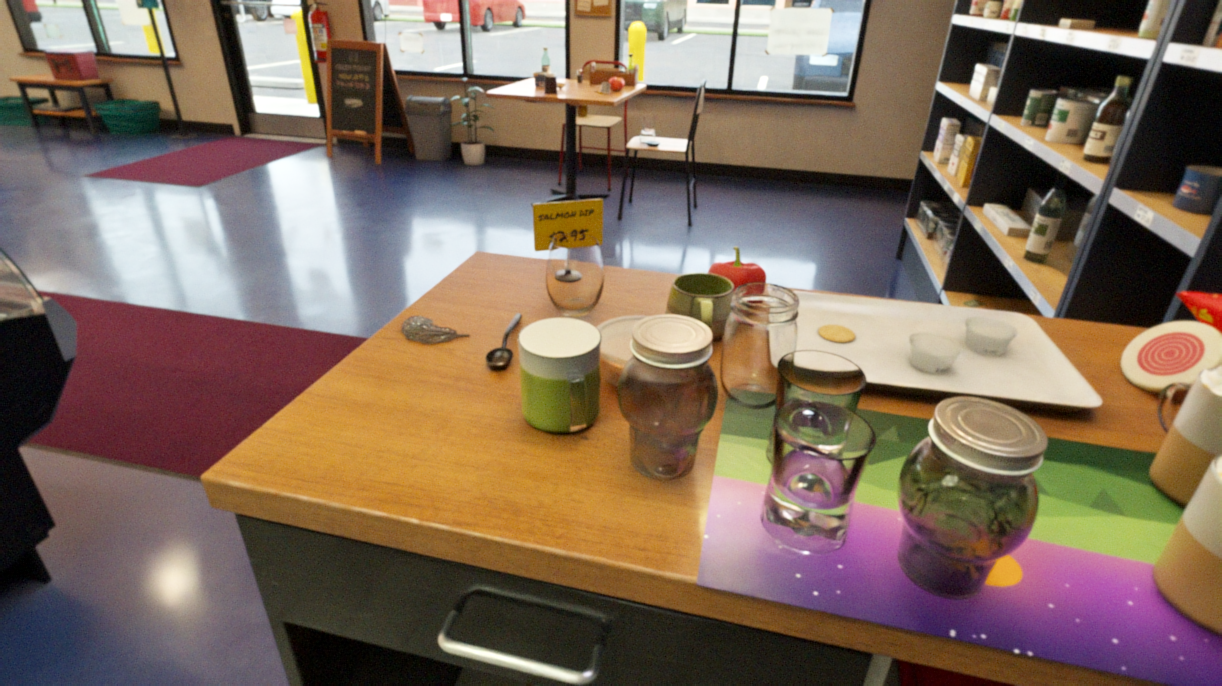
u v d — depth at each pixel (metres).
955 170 2.922
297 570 0.639
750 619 0.519
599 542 0.548
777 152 5.034
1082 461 0.659
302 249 3.569
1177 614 0.497
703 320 0.808
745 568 0.526
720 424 0.701
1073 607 0.500
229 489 0.605
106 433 2.086
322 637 0.797
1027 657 0.469
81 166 4.984
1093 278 1.567
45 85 5.922
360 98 5.199
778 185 5.008
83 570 1.613
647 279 1.047
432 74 5.406
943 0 4.352
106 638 1.450
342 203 4.323
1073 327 0.932
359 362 0.796
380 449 0.649
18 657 1.404
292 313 2.882
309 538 0.612
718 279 0.901
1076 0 2.163
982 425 0.463
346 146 5.813
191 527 1.748
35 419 1.497
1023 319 0.908
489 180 4.925
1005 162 2.425
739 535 0.558
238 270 3.290
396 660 0.998
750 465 0.641
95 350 2.544
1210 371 0.592
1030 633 0.479
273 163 5.213
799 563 0.532
